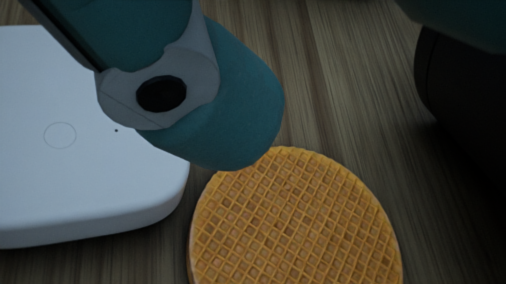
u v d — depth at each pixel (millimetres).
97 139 153
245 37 228
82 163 147
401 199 201
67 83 161
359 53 246
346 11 262
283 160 186
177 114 57
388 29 264
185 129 57
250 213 169
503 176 167
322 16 254
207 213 165
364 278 168
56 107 155
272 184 179
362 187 189
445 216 203
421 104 237
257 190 176
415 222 196
